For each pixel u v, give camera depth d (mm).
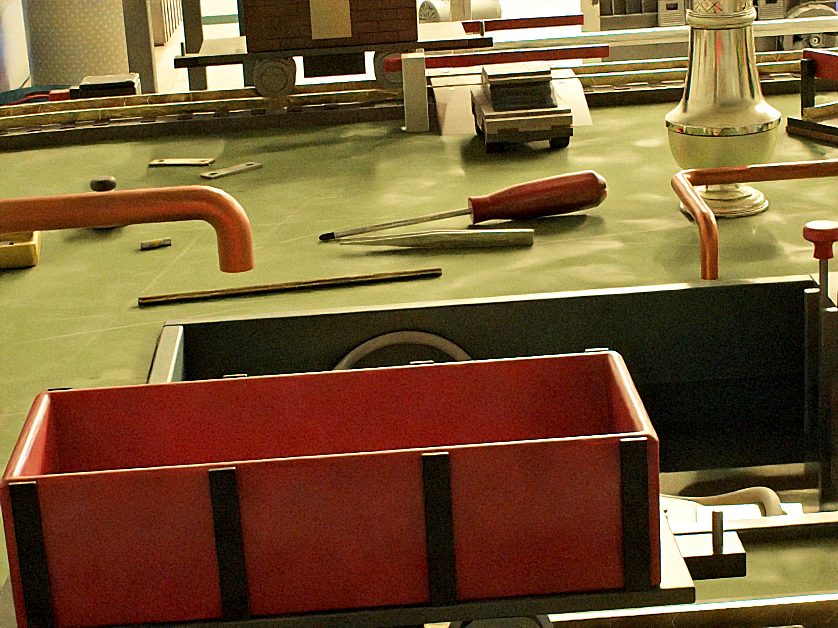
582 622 682
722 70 1232
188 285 1183
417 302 1101
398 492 595
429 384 668
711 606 684
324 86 1672
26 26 4769
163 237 1295
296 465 592
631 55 5690
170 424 668
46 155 1562
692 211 1078
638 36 5399
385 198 1359
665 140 1478
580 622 682
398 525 599
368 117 1608
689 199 1093
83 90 1715
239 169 1460
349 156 1491
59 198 829
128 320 1122
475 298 1101
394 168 1444
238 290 1154
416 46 1599
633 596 607
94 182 1333
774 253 1172
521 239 1222
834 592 711
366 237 1238
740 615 684
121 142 1591
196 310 1132
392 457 593
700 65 1238
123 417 667
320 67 1628
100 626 606
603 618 682
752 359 1109
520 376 669
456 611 606
